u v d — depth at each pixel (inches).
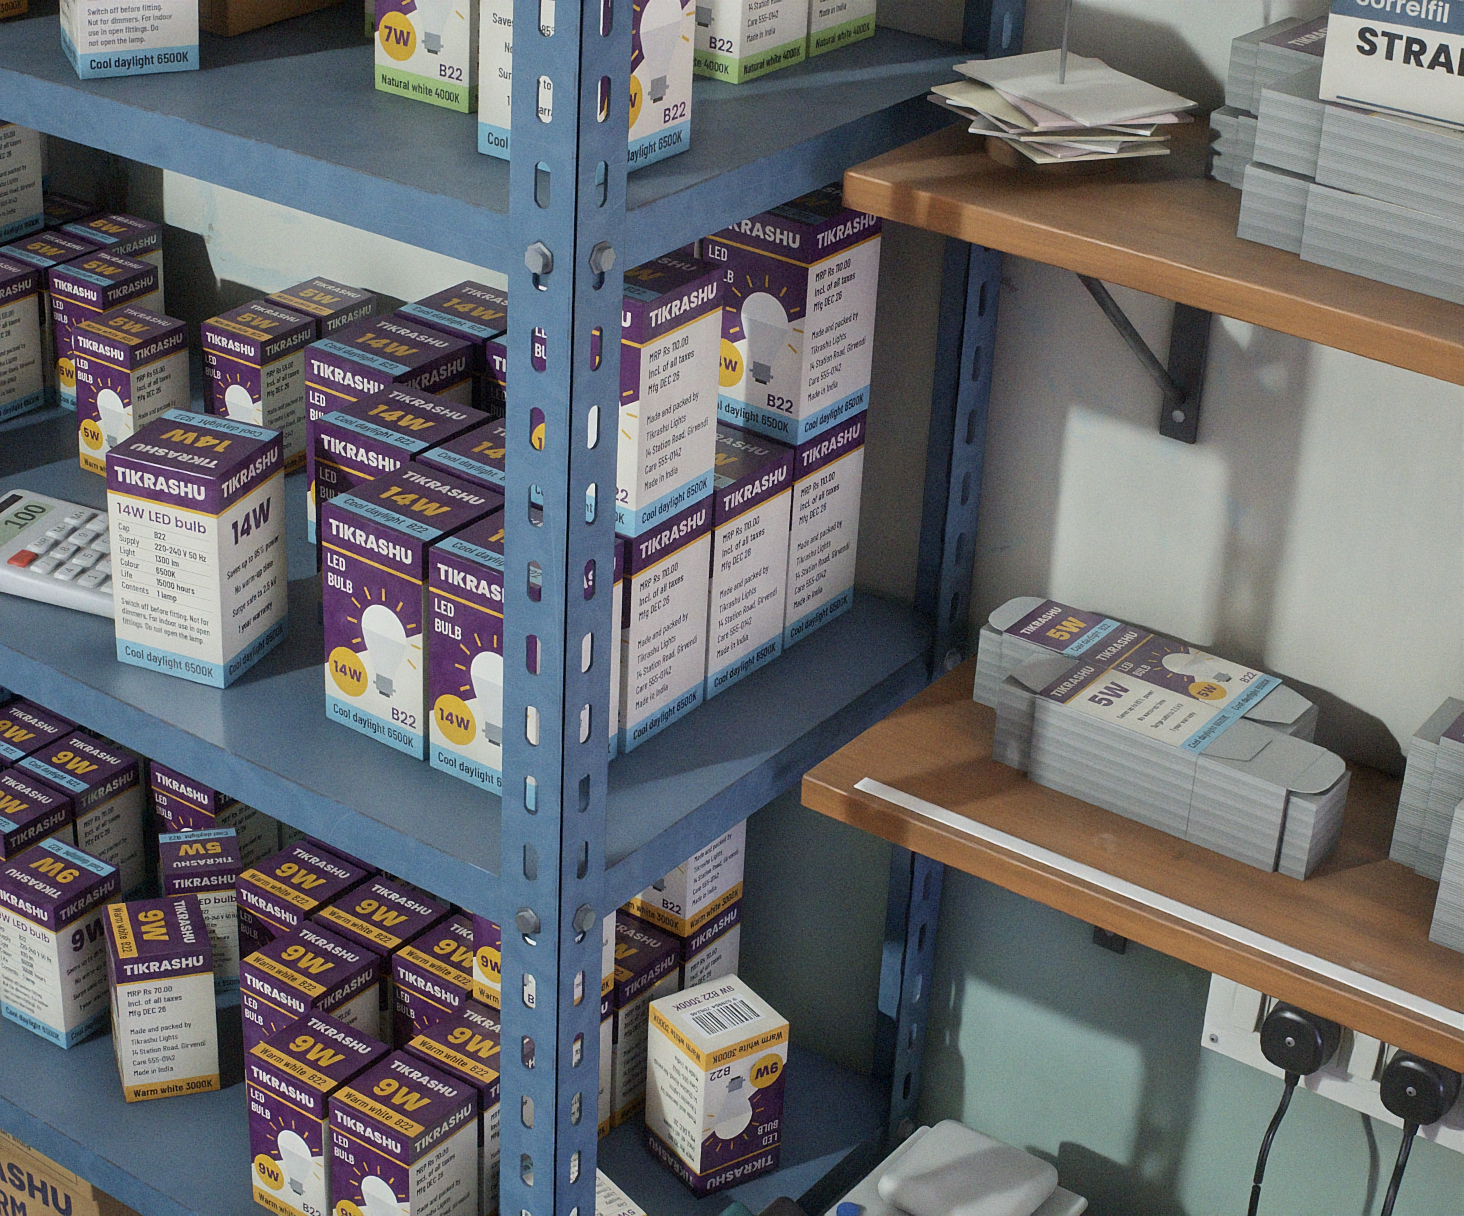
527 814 54.88
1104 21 59.31
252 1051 66.15
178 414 62.80
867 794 59.87
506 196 50.50
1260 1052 64.72
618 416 51.70
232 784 60.36
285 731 60.89
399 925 71.26
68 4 56.18
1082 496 64.15
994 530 65.98
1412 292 49.83
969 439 64.86
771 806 73.46
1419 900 57.17
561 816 54.37
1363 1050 62.63
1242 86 53.97
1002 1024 71.46
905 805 59.49
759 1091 68.87
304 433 72.70
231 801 77.30
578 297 49.46
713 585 61.75
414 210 50.98
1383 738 61.69
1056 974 69.79
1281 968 54.79
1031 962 70.13
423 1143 64.10
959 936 71.23
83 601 65.00
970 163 54.83
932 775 60.71
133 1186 68.89
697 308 57.70
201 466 60.40
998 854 58.04
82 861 72.98
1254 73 53.70
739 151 53.47
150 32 55.88
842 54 59.81
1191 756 57.98
